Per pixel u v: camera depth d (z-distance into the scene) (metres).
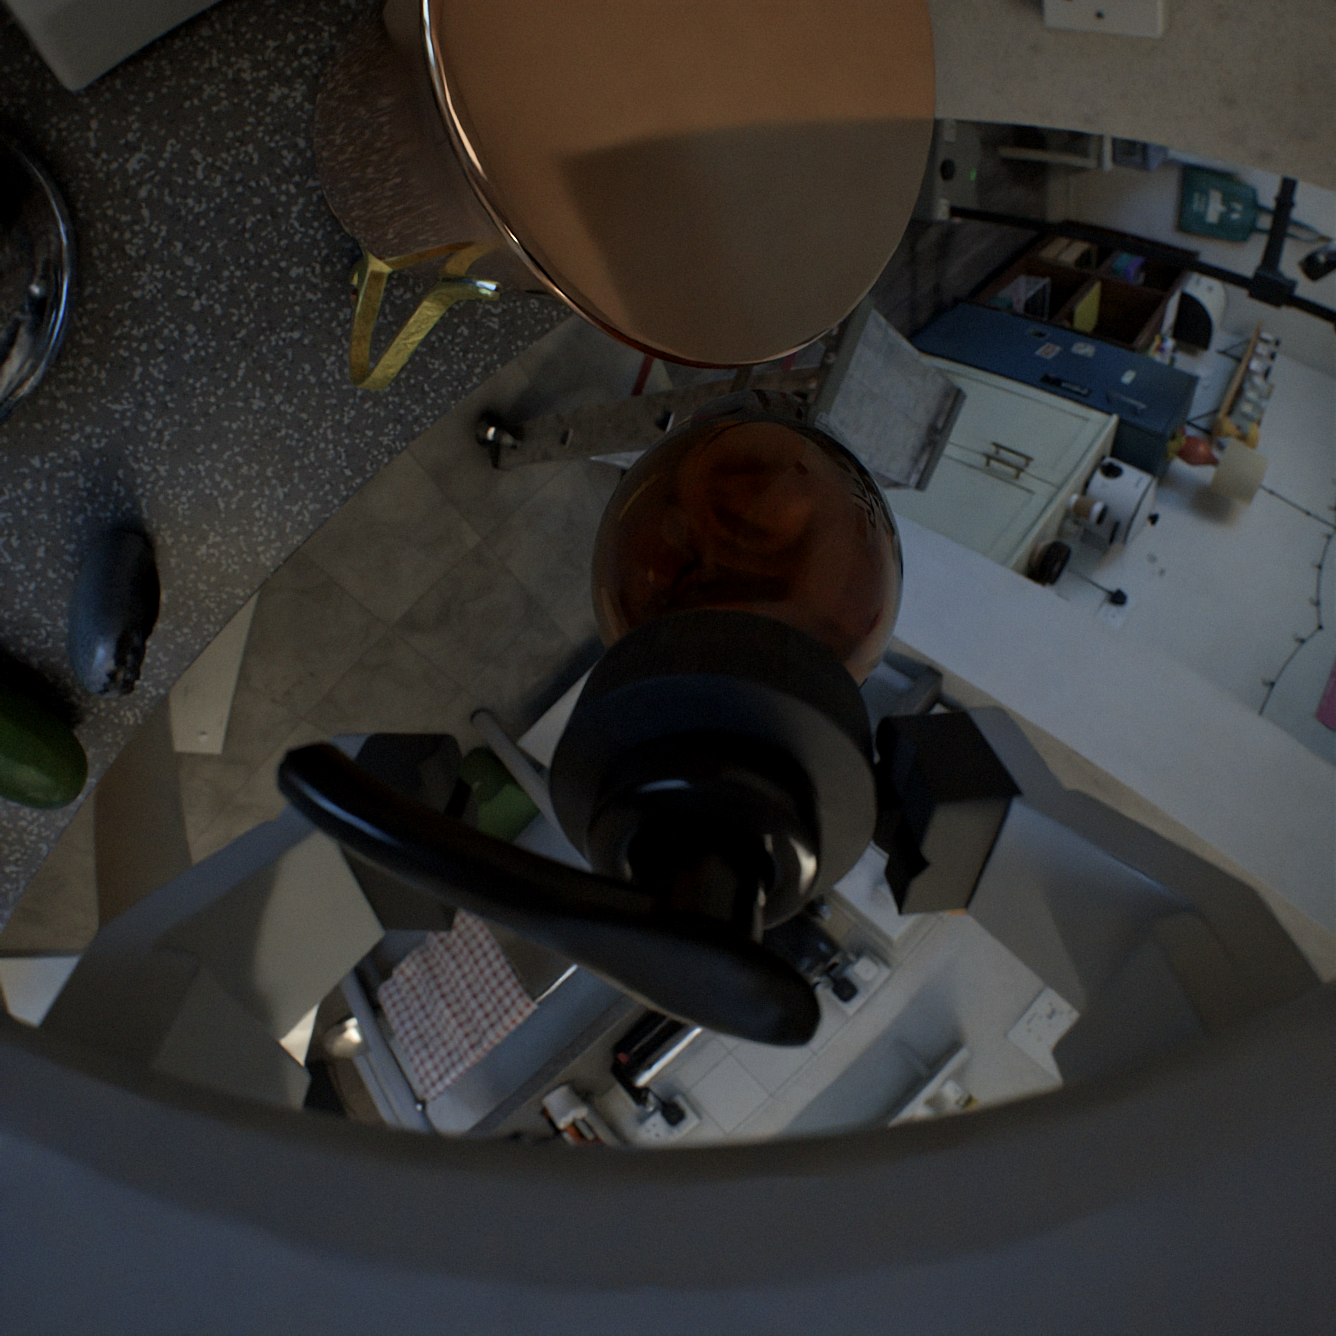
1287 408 1.642
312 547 1.120
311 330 0.239
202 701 1.089
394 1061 1.204
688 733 0.059
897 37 0.092
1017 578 1.234
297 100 0.172
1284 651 1.293
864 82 0.095
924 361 0.853
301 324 0.234
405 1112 1.110
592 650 1.840
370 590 1.260
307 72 0.167
